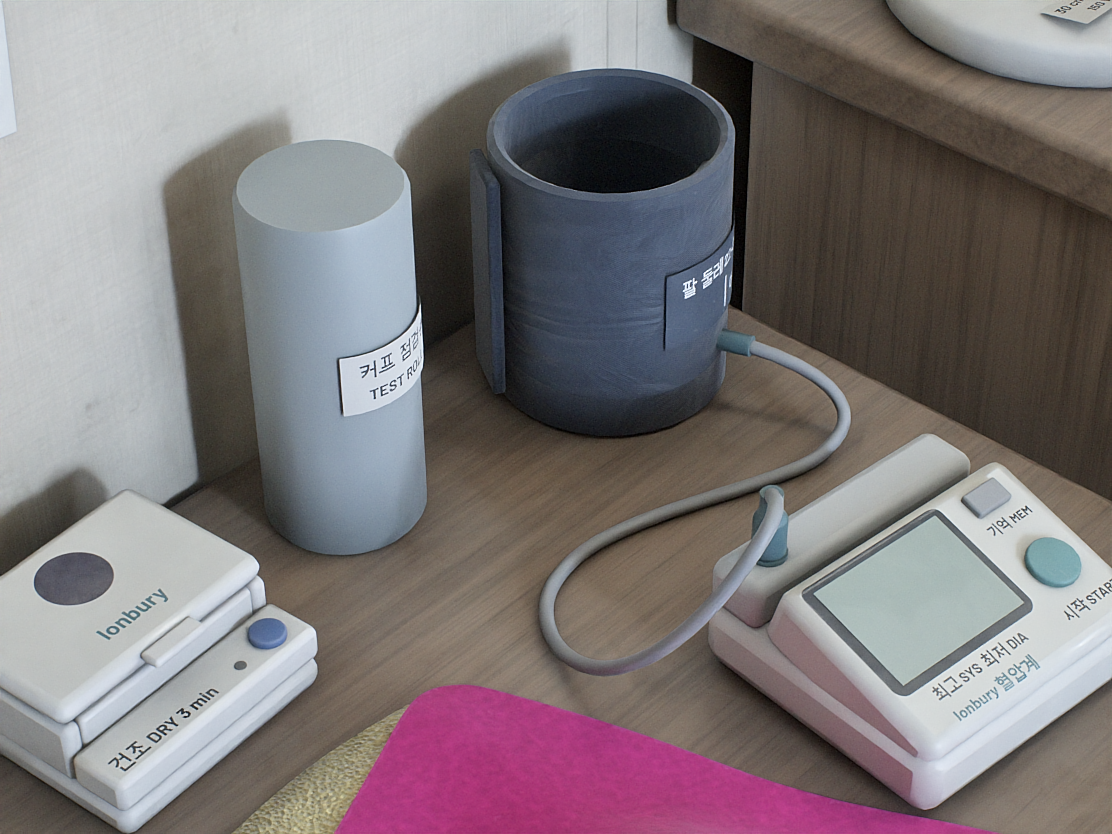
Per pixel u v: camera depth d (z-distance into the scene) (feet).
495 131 3.473
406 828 2.997
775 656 3.113
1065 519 3.449
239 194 3.148
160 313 3.340
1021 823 3.020
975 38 3.585
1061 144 3.475
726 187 3.451
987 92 3.566
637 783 3.069
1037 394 3.798
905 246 3.845
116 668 3.012
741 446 3.580
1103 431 3.739
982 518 3.180
